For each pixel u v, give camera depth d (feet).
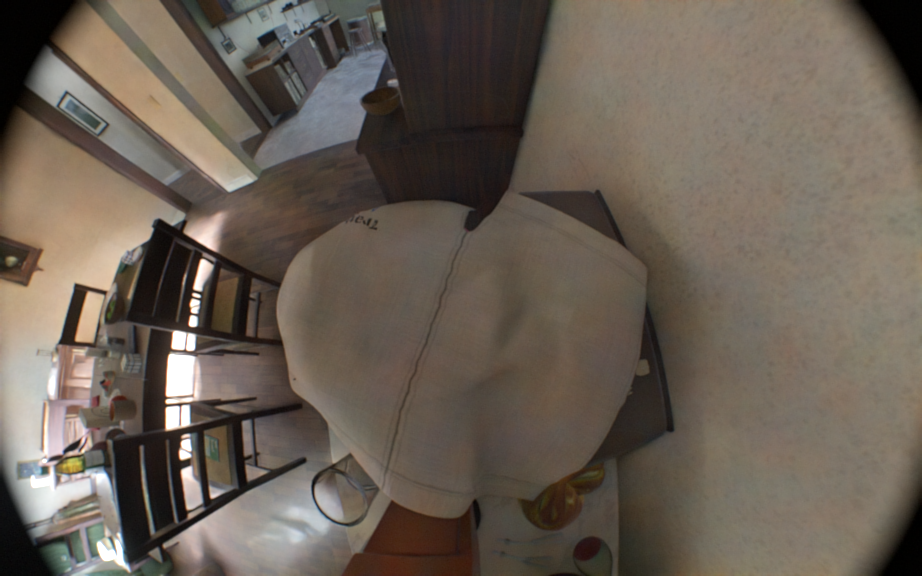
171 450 1.067
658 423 0.438
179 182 5.781
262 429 3.244
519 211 0.599
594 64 0.646
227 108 4.616
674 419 0.593
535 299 0.533
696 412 0.502
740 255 0.354
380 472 0.394
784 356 0.251
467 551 0.419
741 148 0.277
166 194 4.020
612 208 0.865
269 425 3.281
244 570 2.110
